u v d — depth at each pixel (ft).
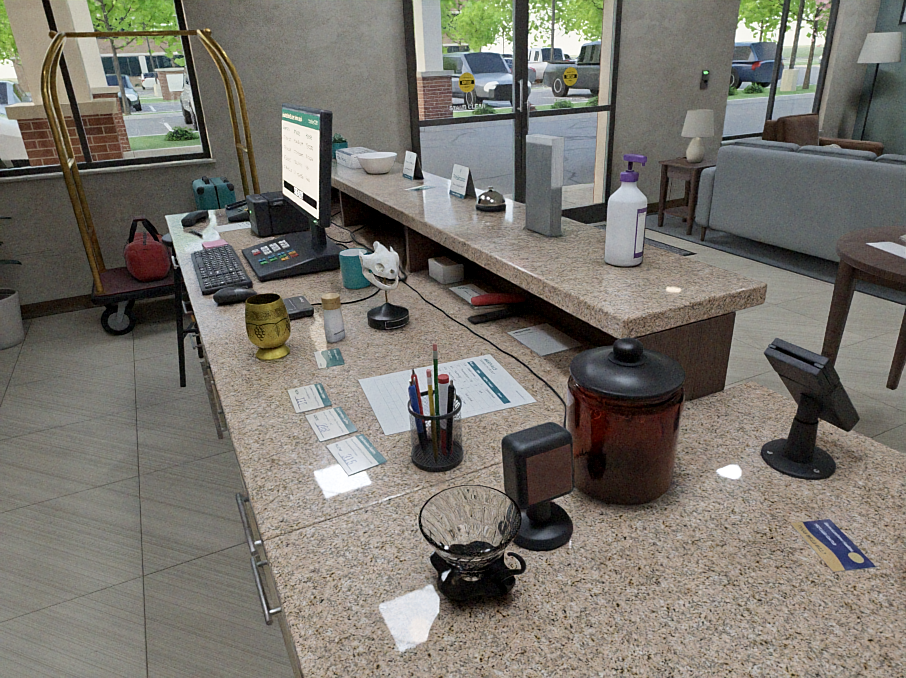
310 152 5.791
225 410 3.735
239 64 13.738
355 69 14.839
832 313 8.217
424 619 2.282
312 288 5.716
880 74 22.136
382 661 2.129
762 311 12.488
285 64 14.140
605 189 19.067
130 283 12.592
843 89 22.373
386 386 3.925
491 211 5.482
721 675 2.033
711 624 2.215
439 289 5.560
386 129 15.671
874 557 2.474
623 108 18.550
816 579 2.383
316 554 2.606
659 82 18.785
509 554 2.250
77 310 14.024
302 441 3.394
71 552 6.930
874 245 7.912
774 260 15.433
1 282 13.230
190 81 13.643
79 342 12.361
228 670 5.498
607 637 2.182
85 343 12.304
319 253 6.176
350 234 7.343
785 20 20.391
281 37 13.911
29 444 9.000
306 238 6.739
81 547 6.997
